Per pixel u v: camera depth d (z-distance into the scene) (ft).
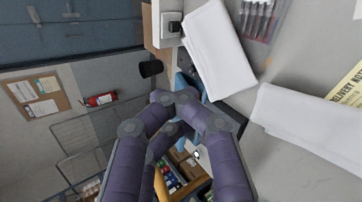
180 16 1.888
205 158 2.585
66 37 6.233
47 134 7.467
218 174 0.326
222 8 1.223
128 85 8.699
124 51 7.553
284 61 1.213
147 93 9.808
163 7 1.741
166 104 0.462
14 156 7.126
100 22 6.642
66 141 8.240
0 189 7.403
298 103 1.050
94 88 7.648
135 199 0.308
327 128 1.011
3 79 5.532
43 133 7.335
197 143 2.414
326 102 0.970
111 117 9.142
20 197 7.216
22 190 7.443
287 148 1.419
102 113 8.325
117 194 0.293
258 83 1.311
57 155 8.359
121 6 6.790
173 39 2.038
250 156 1.799
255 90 1.486
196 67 1.518
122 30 7.323
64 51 6.431
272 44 1.241
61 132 7.822
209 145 0.384
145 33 3.453
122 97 8.876
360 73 0.919
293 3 1.060
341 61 0.970
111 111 8.927
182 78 1.828
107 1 6.407
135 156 0.355
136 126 0.406
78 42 6.552
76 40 6.476
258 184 1.841
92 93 7.719
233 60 1.307
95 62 7.053
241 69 1.301
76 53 6.715
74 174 8.005
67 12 5.869
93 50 7.042
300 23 1.064
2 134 6.414
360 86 0.936
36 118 6.777
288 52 1.172
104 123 9.070
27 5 5.213
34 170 8.045
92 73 7.225
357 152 0.953
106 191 0.299
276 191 1.669
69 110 7.485
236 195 0.286
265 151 1.616
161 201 3.494
